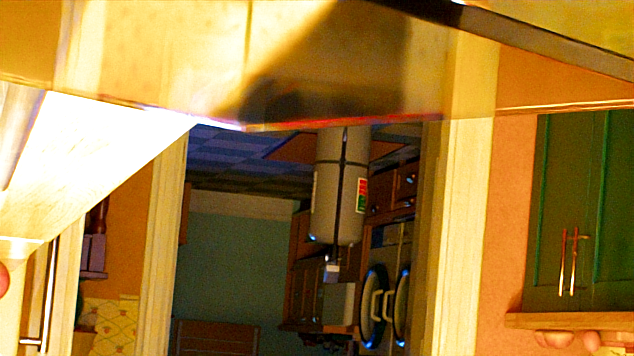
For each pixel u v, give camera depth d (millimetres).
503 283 4243
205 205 10371
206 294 10355
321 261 9439
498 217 4250
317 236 5558
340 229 5527
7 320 3061
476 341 4212
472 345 4178
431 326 4203
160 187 6013
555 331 3929
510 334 4239
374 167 8328
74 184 1131
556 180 4053
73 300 3932
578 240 3842
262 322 10445
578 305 3800
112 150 902
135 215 5998
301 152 7910
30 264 3909
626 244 3583
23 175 1096
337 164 5547
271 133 7345
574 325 3706
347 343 10122
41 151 938
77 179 1092
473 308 4185
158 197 6008
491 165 4254
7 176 1074
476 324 4186
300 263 10013
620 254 3610
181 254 10327
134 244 5991
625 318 3430
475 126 4229
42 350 3109
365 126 5593
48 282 3120
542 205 4131
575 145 3951
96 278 5623
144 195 6012
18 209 1420
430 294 4243
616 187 3673
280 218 10502
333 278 5670
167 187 6015
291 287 10202
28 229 1699
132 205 5998
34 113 750
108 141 861
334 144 5557
